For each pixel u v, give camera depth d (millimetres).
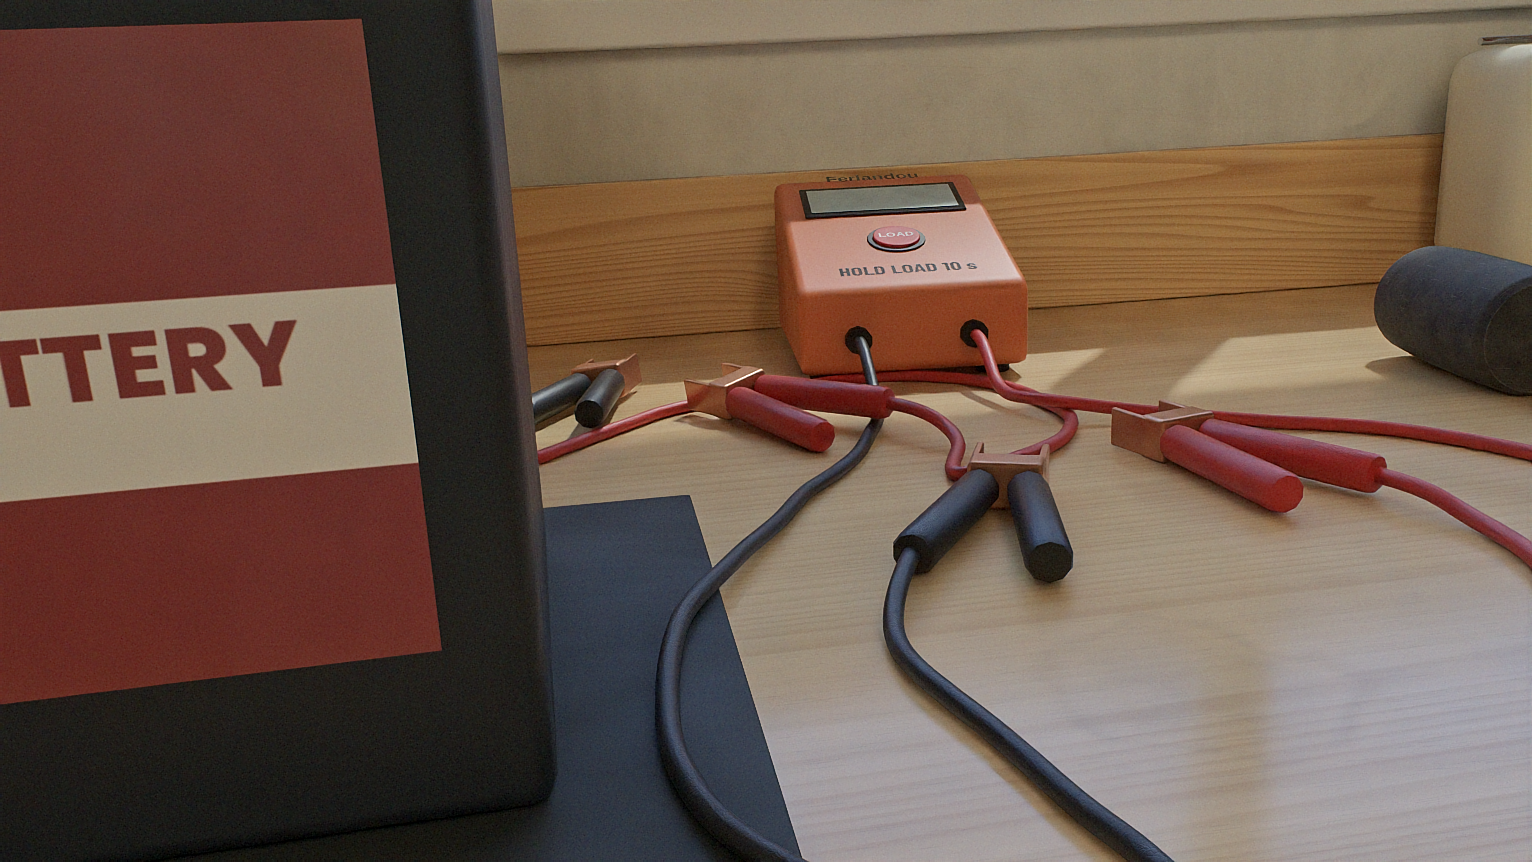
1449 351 580
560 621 361
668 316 807
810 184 753
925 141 826
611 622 358
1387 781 267
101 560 233
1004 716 302
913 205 718
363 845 255
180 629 239
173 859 254
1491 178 793
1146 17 816
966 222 701
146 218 220
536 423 589
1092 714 301
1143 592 371
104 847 247
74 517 230
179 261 222
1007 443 531
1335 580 373
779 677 328
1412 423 532
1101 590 374
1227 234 851
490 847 252
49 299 220
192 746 245
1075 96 834
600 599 375
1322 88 859
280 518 237
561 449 541
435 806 258
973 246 675
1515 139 774
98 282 221
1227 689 310
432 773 256
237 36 215
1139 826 255
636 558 407
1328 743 283
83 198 217
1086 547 409
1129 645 337
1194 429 494
